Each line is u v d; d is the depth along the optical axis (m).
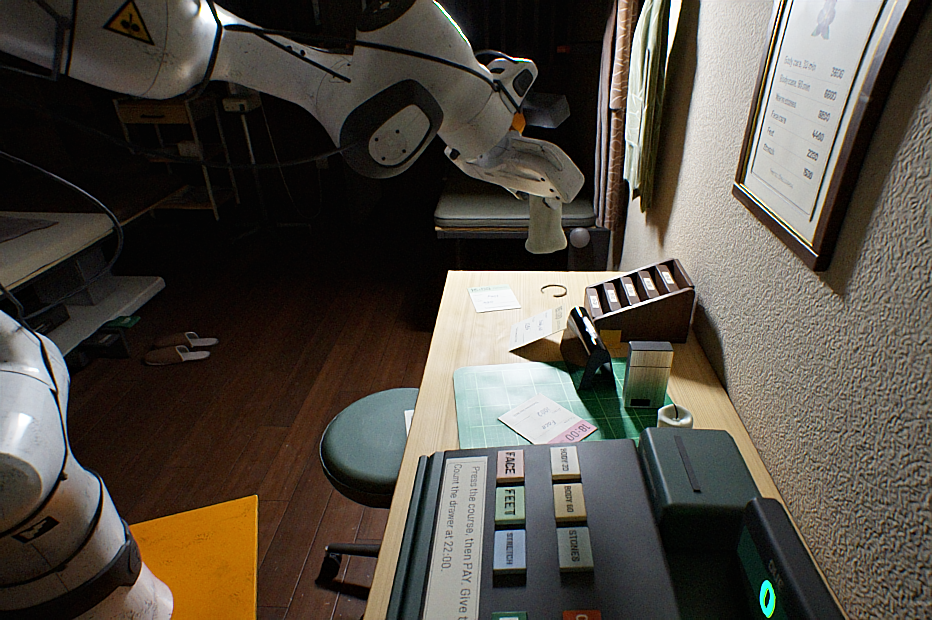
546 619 0.508
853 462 0.633
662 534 0.589
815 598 0.428
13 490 0.484
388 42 0.548
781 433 0.795
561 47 2.261
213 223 4.022
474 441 0.885
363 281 3.178
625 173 1.505
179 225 3.997
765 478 0.817
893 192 0.575
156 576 0.790
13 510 0.491
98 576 0.635
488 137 0.645
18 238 2.267
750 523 0.507
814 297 0.714
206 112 3.754
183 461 1.979
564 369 1.048
